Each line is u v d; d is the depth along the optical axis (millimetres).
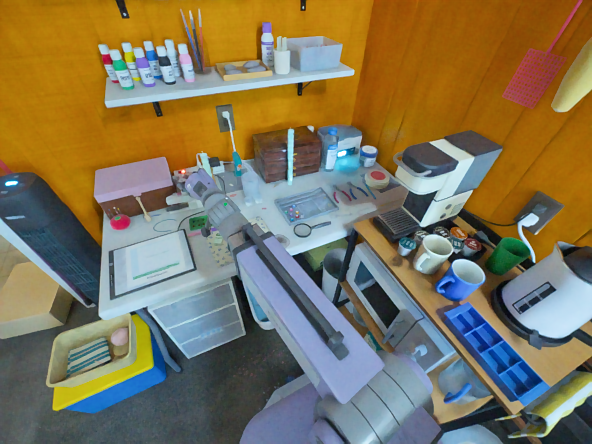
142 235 939
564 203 693
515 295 657
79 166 1020
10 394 1224
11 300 1391
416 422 352
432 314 694
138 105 966
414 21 929
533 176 738
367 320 1053
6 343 1378
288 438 474
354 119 1394
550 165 697
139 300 769
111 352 1126
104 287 793
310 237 951
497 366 607
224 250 899
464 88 840
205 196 690
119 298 770
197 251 895
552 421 573
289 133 982
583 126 619
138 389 1211
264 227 977
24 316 1331
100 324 1132
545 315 602
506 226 844
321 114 1315
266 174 1116
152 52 825
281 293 472
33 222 851
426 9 878
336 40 1104
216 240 906
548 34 629
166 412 1190
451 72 862
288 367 1330
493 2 708
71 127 926
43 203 855
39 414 1174
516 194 791
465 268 717
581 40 584
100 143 997
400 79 1053
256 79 891
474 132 785
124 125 990
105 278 815
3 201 782
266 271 502
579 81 560
